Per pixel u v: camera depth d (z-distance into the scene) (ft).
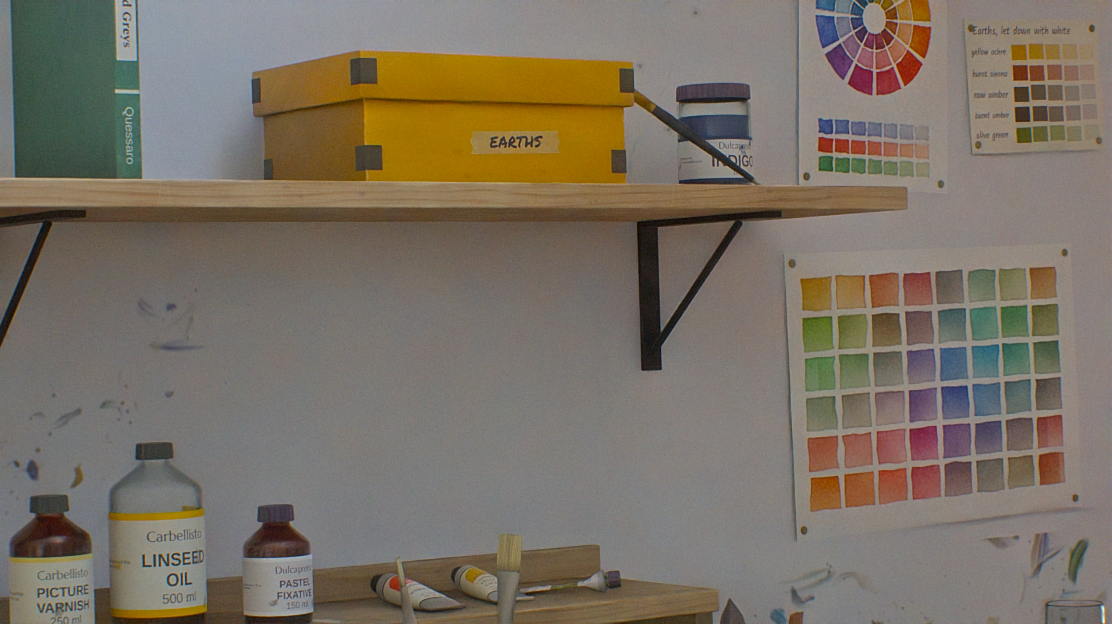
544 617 7.177
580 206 7.216
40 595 6.504
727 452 8.483
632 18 8.295
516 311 8.012
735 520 8.496
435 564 7.680
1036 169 9.334
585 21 8.187
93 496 7.180
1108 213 9.546
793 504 8.641
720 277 8.481
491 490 7.945
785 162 8.652
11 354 7.048
